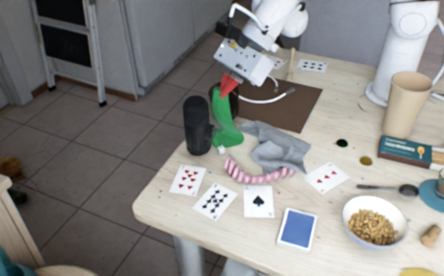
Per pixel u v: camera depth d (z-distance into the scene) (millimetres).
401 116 988
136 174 1994
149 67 2349
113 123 2296
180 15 2509
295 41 2306
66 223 1786
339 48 2243
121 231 1746
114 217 1803
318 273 769
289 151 1000
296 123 1092
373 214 830
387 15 2138
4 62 2244
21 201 1847
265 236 831
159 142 2167
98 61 2271
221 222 859
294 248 804
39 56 2458
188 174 963
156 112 2364
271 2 901
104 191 1918
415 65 1078
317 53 2252
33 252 1040
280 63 1328
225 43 973
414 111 974
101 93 2357
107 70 2402
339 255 796
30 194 1917
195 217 870
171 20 2430
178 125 2270
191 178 953
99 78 2307
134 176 1985
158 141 2173
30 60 2407
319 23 2138
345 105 1153
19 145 2175
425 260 786
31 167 2050
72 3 2123
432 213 867
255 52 902
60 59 2357
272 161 957
